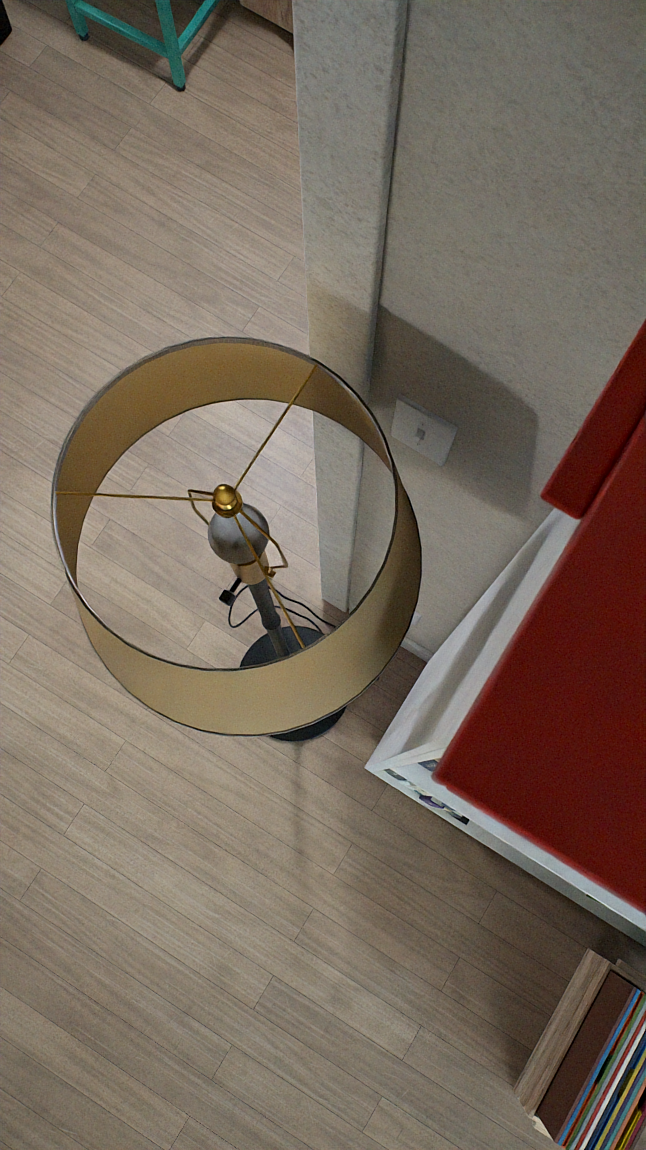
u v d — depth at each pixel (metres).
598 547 0.341
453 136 0.590
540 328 0.728
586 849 0.319
